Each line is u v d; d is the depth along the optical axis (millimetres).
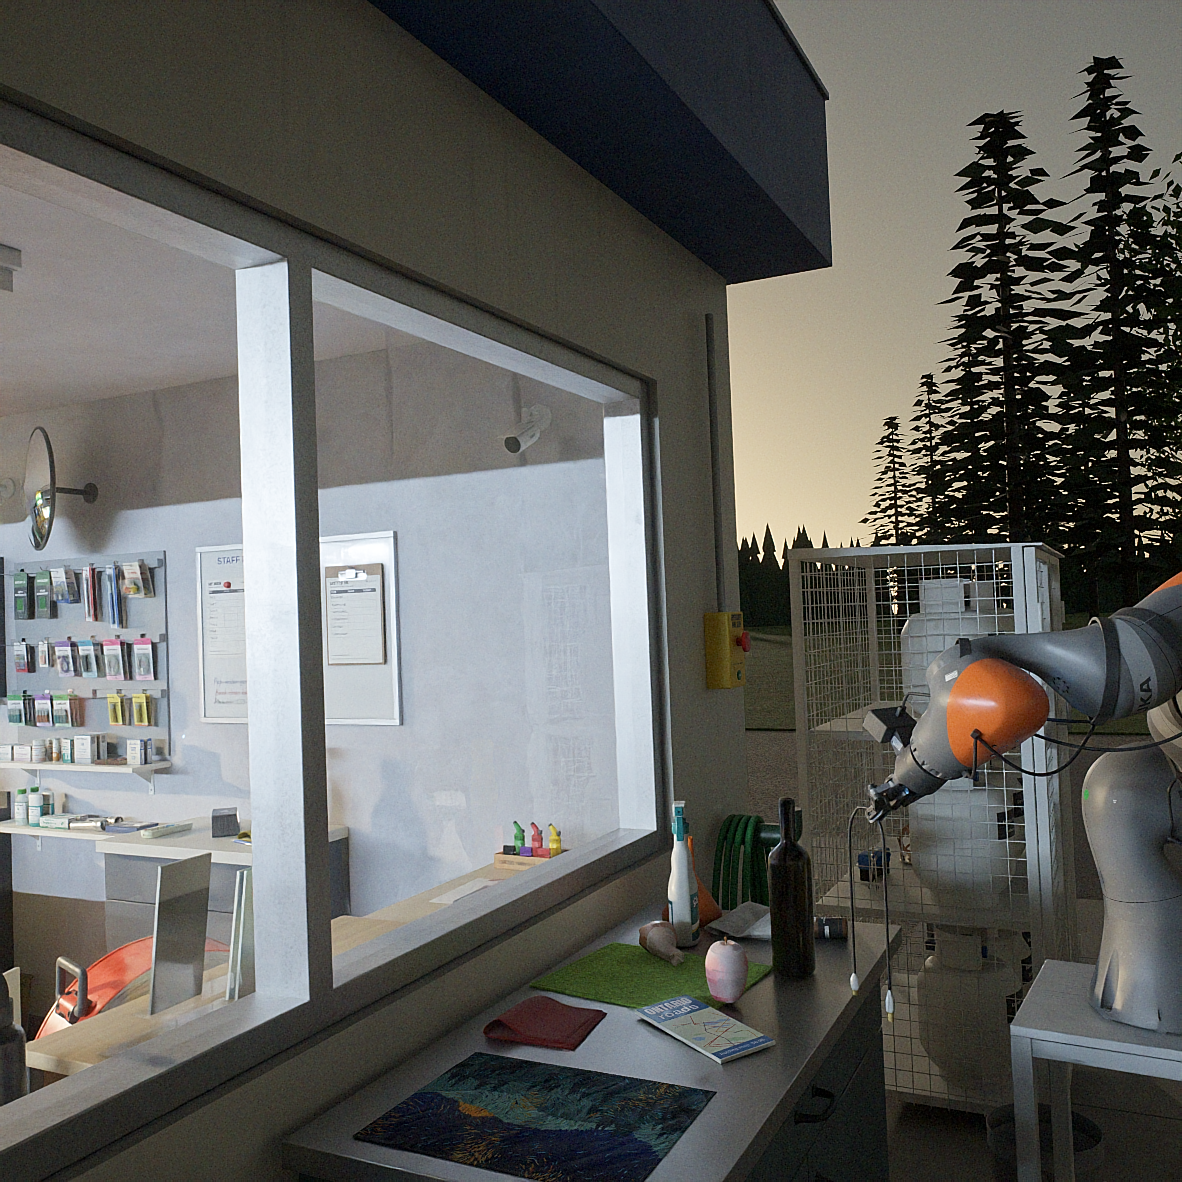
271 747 1520
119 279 2712
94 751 3916
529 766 3240
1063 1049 1729
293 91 1506
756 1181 1429
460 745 3350
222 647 3775
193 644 3853
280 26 1489
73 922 4112
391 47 1719
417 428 3435
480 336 1974
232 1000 1878
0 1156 1078
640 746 2588
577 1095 1440
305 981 1488
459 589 3358
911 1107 3364
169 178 1333
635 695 2596
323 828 1525
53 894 4163
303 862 1492
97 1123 1178
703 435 2910
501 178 2010
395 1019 1609
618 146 2216
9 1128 1130
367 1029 1551
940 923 3198
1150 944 1753
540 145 2154
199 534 3847
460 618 3355
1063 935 3484
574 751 3174
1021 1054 1760
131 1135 1214
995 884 3230
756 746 12437
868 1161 1978
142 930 3387
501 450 3296
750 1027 1654
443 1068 1546
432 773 3395
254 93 1437
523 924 1993
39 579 4148
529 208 2101
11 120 1144
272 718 1520
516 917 1979
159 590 3914
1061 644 1501
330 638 3546
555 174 2207
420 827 3412
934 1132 3200
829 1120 1758
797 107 2788
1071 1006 1840
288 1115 1402
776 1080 1464
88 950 4074
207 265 2633
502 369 3298
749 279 3139
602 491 3143
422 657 3416
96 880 4059
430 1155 1293
